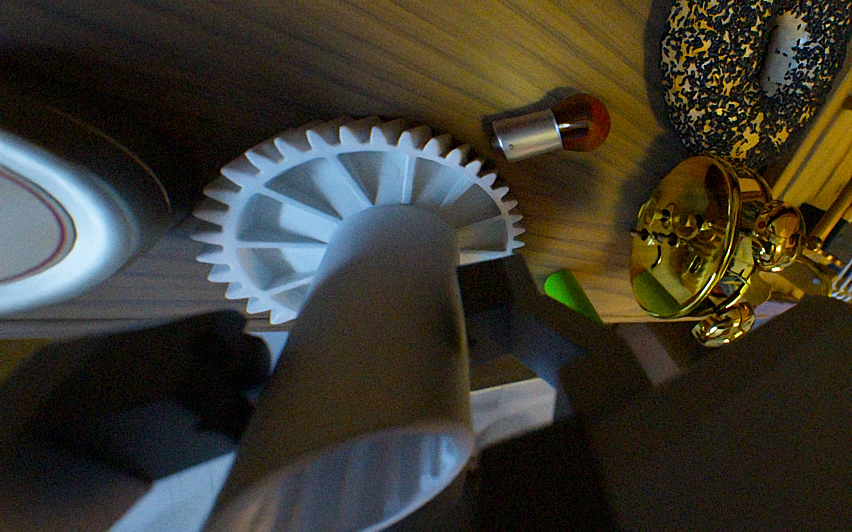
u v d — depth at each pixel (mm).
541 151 107
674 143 159
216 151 77
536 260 148
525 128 101
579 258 163
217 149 76
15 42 57
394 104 91
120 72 64
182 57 67
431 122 98
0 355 479
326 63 79
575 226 151
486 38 95
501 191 104
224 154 77
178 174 72
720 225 121
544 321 54
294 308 89
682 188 140
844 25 135
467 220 105
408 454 58
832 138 211
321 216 81
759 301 121
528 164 122
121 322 83
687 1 106
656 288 146
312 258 86
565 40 107
